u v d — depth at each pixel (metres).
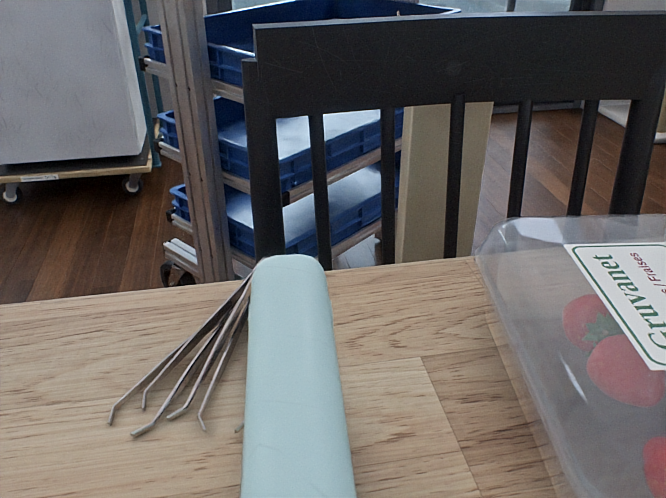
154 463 0.270
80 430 0.286
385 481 0.261
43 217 2.005
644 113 0.551
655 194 2.128
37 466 0.268
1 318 0.360
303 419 0.170
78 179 2.259
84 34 1.804
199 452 0.275
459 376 0.316
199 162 1.142
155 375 0.313
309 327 0.206
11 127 1.914
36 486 0.260
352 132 1.189
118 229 1.933
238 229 1.249
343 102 0.517
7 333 0.348
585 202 2.078
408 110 0.814
